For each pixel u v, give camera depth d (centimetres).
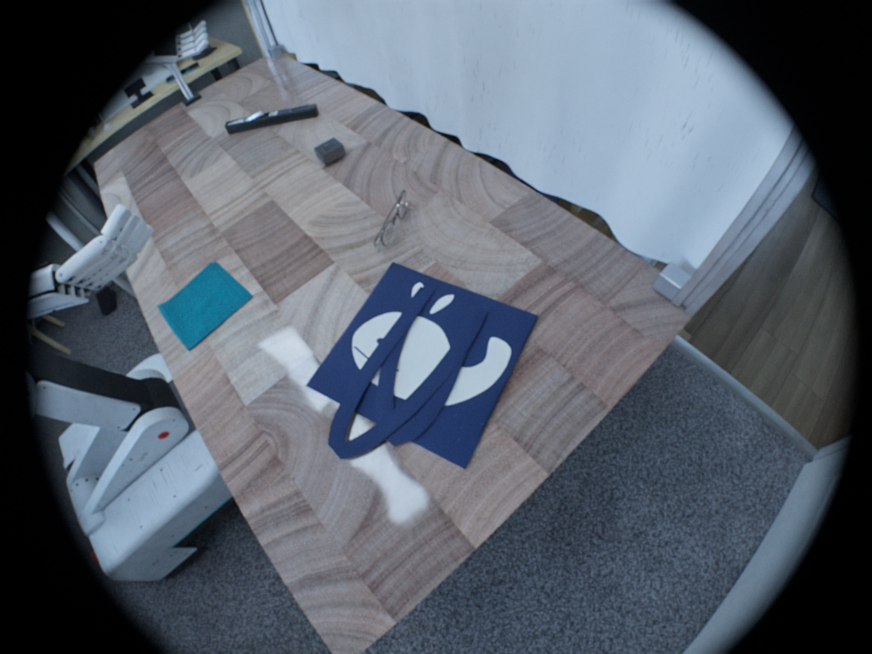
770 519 103.5
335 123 85.9
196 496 87.7
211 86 106.4
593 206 65.0
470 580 105.9
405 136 80.6
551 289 58.8
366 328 57.6
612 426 123.1
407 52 72.0
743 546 101.3
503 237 64.5
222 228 72.3
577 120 53.4
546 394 51.0
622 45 40.7
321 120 87.3
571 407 49.9
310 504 46.8
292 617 103.9
